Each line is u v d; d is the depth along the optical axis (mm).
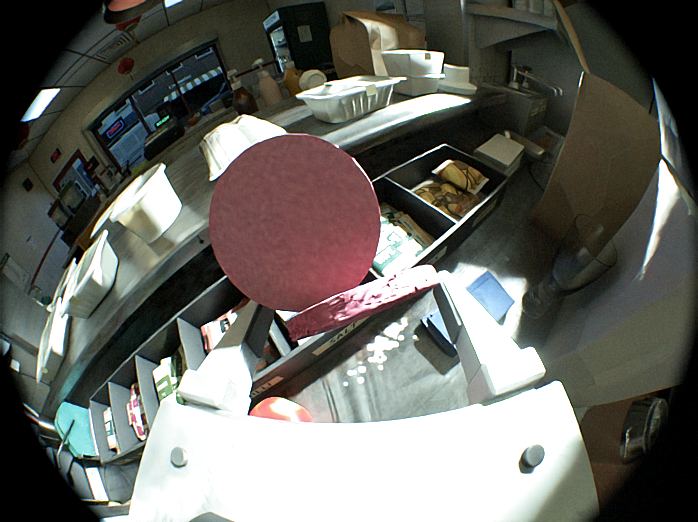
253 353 84
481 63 487
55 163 1069
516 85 421
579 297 175
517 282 277
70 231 1047
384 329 281
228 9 1624
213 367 67
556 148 454
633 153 81
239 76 2843
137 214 202
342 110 305
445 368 238
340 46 430
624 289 83
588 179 179
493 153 377
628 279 81
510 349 56
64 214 854
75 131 1163
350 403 235
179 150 1367
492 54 472
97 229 271
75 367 146
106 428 163
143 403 187
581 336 129
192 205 274
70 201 851
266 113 497
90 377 274
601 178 156
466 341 69
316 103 309
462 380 224
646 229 65
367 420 219
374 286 68
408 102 365
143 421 189
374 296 67
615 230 160
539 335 224
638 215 83
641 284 60
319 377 259
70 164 1397
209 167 269
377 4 1126
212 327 284
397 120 310
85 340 169
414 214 347
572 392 143
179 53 1723
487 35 344
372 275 258
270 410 178
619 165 114
